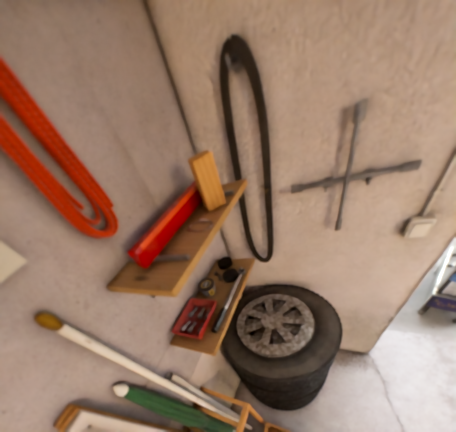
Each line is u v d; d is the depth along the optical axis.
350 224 0.764
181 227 0.573
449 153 0.525
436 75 0.440
